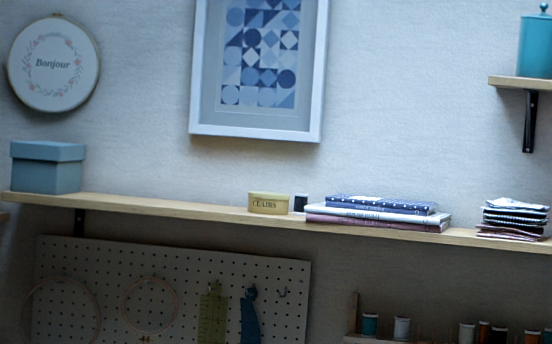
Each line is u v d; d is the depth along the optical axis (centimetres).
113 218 350.2
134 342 351.0
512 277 340.6
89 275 350.6
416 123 339.3
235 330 347.8
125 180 348.8
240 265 346.0
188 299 348.3
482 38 335.5
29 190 331.1
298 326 345.9
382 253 343.5
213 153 345.6
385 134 340.4
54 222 352.0
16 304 355.4
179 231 348.6
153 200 341.6
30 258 353.7
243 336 347.7
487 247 318.4
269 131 340.3
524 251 317.6
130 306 350.2
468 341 337.1
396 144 340.4
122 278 349.7
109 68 346.4
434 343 340.6
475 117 337.6
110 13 344.9
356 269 344.7
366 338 339.1
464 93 337.3
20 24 347.8
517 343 342.1
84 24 345.9
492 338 337.0
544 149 336.6
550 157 336.6
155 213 326.2
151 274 348.7
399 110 339.5
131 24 344.6
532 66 321.6
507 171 338.1
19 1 347.2
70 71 345.8
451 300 342.8
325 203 324.6
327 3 335.5
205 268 347.0
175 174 347.3
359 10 338.0
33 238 353.1
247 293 340.4
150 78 345.5
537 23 320.4
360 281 344.9
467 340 337.1
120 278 349.7
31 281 354.3
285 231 345.7
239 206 346.3
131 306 350.2
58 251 350.8
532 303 340.7
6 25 348.2
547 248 316.9
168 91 345.3
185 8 342.7
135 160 348.0
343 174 342.6
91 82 345.5
